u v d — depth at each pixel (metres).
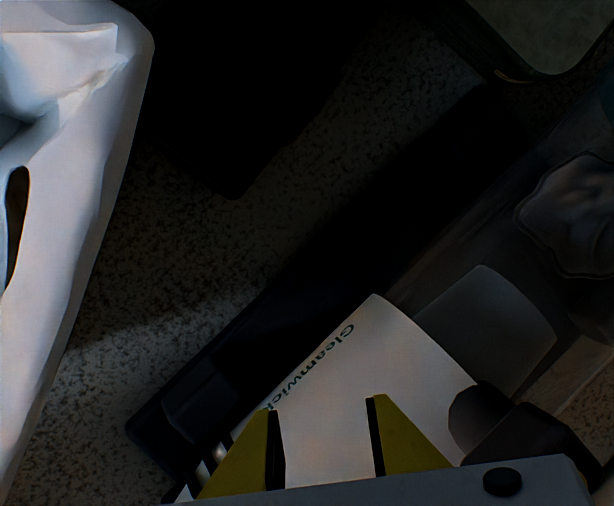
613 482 0.524
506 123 0.430
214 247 0.446
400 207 0.453
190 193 0.440
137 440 0.438
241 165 0.415
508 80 0.440
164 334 0.446
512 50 0.411
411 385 0.375
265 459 0.223
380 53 0.453
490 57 0.428
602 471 0.322
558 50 0.416
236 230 0.448
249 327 0.443
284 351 0.449
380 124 0.458
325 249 0.447
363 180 0.459
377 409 0.237
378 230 0.452
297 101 0.417
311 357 0.408
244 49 0.408
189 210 0.441
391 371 0.378
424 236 0.458
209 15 0.403
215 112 0.409
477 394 0.366
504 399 0.361
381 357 0.382
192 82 0.405
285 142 0.447
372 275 0.454
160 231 0.439
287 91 0.415
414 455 0.213
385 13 0.451
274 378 0.450
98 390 0.442
